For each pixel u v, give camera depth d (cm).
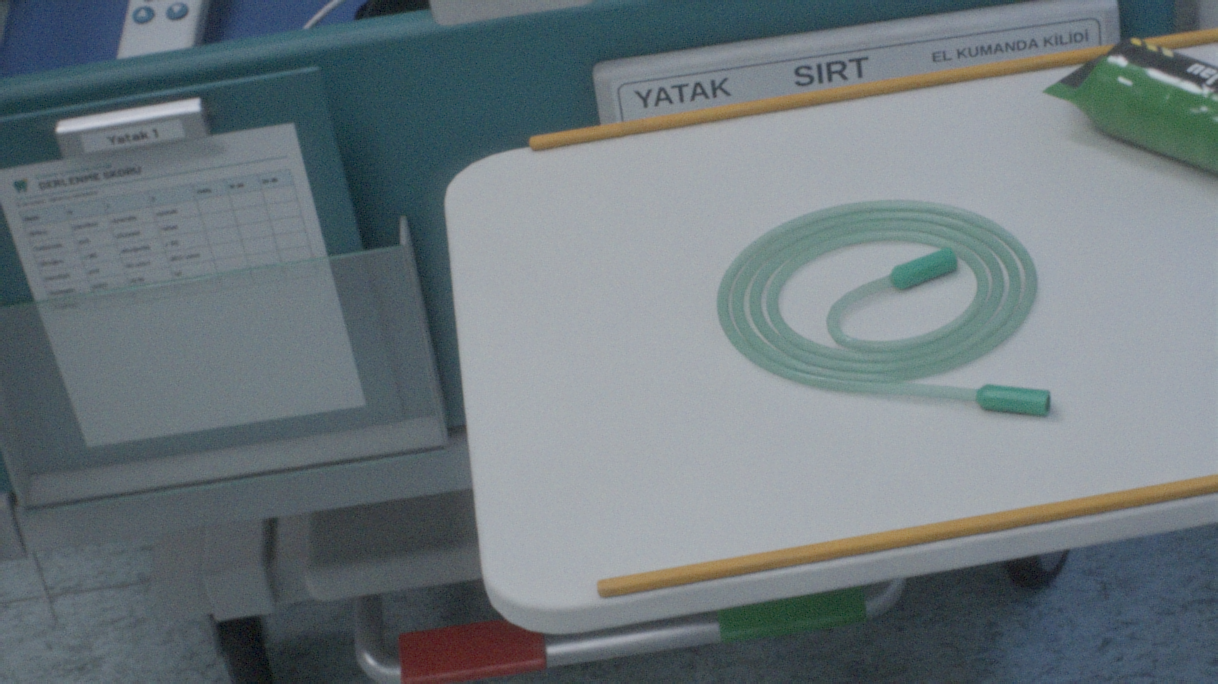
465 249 157.5
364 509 232.6
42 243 181.0
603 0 180.6
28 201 178.4
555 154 164.3
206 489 201.7
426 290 191.0
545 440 143.2
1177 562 252.3
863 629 249.8
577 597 133.6
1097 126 158.7
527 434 143.8
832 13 182.4
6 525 201.7
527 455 142.4
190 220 181.2
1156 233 152.0
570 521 138.0
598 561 135.5
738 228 156.3
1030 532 134.4
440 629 227.2
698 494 138.6
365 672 251.8
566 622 133.7
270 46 180.3
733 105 165.3
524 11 180.3
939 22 181.8
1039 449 138.7
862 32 181.8
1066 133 160.5
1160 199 154.5
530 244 157.2
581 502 139.1
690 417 143.5
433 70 181.8
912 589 253.2
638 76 181.3
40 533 202.3
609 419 144.1
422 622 256.4
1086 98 157.5
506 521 138.5
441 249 189.3
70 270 182.9
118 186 178.5
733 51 181.5
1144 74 155.2
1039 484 136.6
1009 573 246.8
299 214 182.0
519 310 152.4
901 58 182.4
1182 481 134.7
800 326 148.6
